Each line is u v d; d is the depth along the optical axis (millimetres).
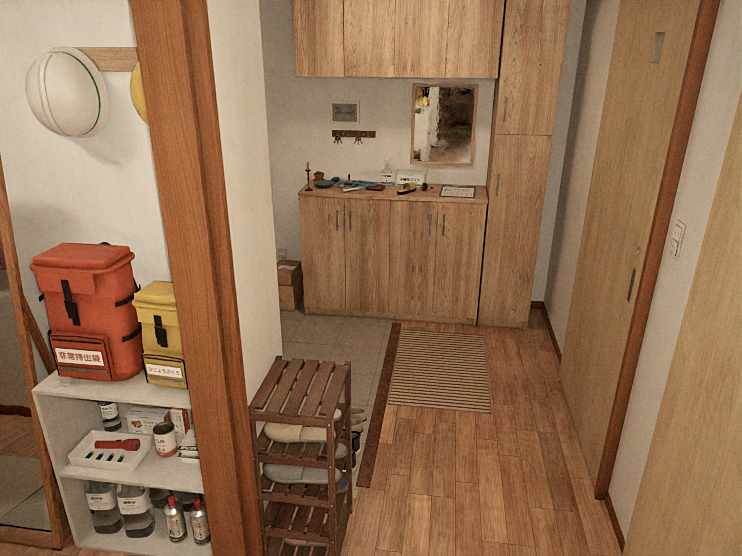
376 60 3322
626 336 2138
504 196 3466
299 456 1846
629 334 2094
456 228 3594
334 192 3650
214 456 1737
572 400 2911
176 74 1284
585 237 2845
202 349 1581
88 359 1841
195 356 1595
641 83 2140
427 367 3375
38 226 2046
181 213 1423
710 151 1634
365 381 3244
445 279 3746
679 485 1610
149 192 1924
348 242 3745
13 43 1789
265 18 3635
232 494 1790
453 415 2947
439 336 3735
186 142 1346
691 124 1768
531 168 3375
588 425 2585
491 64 3236
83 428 2149
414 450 2692
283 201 4119
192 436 2100
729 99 1541
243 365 1649
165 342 1805
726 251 1423
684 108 1753
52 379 1938
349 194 3606
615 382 2236
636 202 2116
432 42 3237
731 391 1359
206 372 1612
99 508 2150
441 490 2451
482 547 2173
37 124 1887
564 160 3678
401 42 3262
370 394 3123
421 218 3603
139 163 1887
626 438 2194
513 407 3013
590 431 2547
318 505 1906
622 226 2265
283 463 1855
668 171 1833
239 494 1796
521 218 3505
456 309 3821
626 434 2197
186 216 1424
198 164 1363
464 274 3711
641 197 2065
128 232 1999
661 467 1743
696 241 1690
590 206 2783
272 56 3723
